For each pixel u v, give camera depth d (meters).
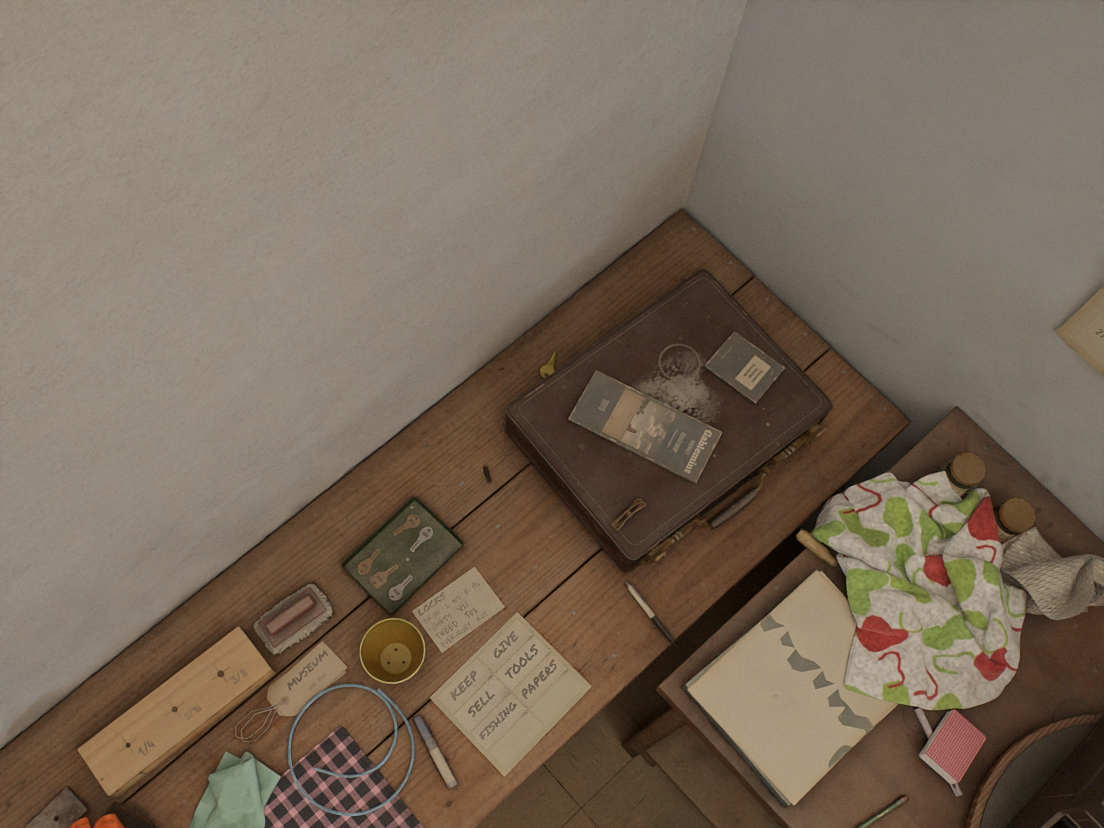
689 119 1.582
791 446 1.646
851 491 1.556
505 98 1.163
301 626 1.563
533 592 1.612
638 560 1.566
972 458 1.524
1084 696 1.477
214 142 0.883
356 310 1.289
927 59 1.235
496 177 1.288
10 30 0.662
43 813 1.476
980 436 1.609
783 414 1.615
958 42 1.184
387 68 0.974
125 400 1.081
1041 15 1.082
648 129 1.503
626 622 1.600
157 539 1.376
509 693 1.558
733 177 1.697
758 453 1.592
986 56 1.167
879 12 1.244
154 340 1.038
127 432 1.129
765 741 1.424
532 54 1.133
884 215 1.477
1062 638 1.505
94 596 1.370
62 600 1.314
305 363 1.299
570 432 1.596
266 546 1.627
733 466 1.584
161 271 0.964
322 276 1.173
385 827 1.489
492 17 1.029
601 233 1.680
